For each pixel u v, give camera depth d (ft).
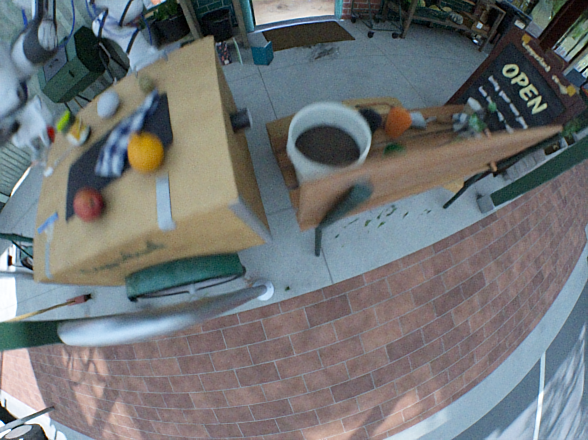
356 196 0.789
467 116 2.203
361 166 0.797
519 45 1.308
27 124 0.598
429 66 4.732
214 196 1.040
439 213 3.512
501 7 3.193
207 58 1.391
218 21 3.923
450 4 4.352
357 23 5.408
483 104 2.541
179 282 1.744
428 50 5.027
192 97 1.255
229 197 1.035
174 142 1.150
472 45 5.552
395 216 3.524
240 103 4.320
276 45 4.908
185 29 3.857
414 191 2.039
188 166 1.096
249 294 2.139
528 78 1.478
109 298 3.227
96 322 0.686
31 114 0.572
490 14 3.994
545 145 1.184
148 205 1.043
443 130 2.270
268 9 5.903
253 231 1.764
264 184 3.747
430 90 4.405
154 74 1.401
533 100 1.569
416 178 1.233
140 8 1.278
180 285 1.754
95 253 0.986
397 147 1.909
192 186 1.061
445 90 4.435
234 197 1.034
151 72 1.419
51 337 1.015
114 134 1.128
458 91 2.920
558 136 0.958
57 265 0.955
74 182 1.124
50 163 1.254
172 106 1.245
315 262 3.365
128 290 1.756
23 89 0.432
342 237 3.458
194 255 1.910
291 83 4.446
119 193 1.076
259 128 4.091
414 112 2.222
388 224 3.490
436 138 2.222
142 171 1.008
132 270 1.700
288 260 3.386
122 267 1.500
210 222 1.253
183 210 1.026
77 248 0.987
